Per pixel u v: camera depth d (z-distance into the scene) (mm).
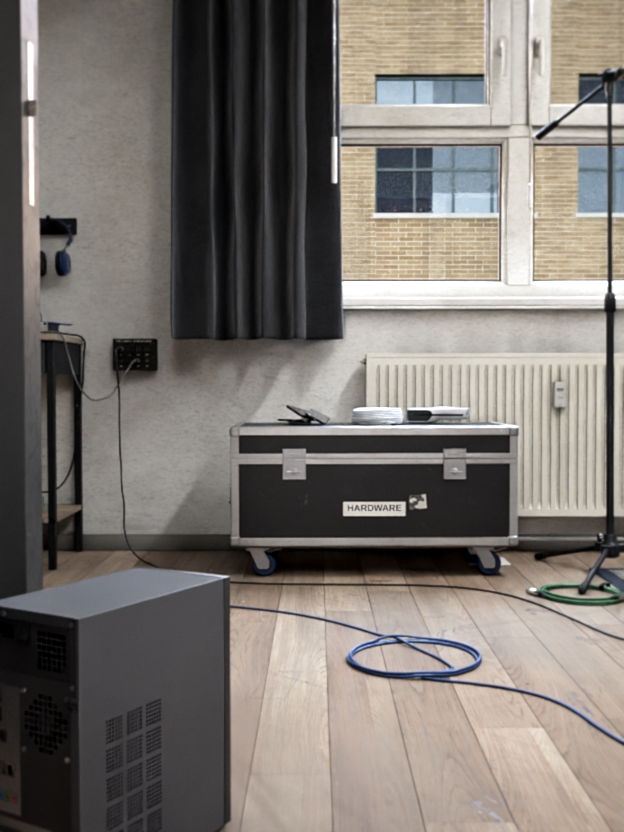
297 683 2099
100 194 3745
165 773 1293
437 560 3562
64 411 3772
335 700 1986
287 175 3629
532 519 3775
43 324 3437
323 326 3644
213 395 3767
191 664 1336
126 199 3745
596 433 3648
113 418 3772
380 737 1778
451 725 1840
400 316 3754
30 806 1204
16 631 1209
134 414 3771
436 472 3214
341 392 3764
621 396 3650
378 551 3756
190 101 3568
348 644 2413
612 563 3499
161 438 3773
